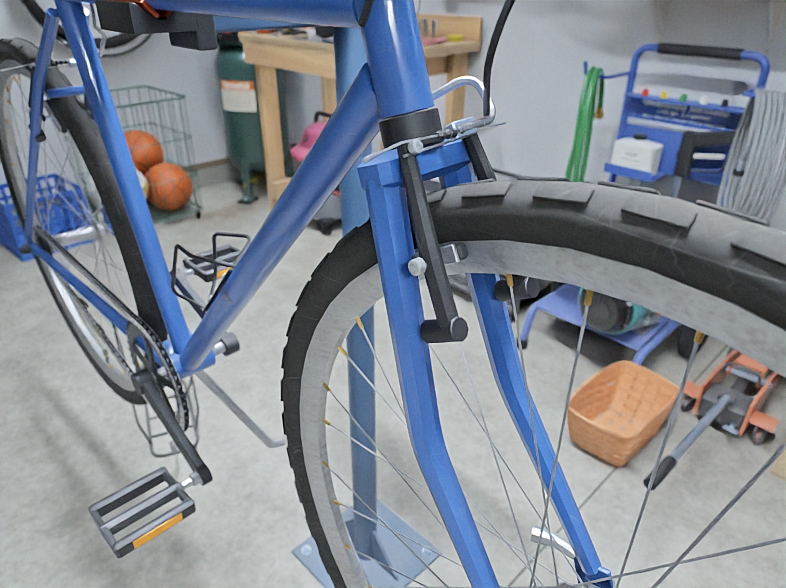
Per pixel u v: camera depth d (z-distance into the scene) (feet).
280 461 5.030
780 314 0.780
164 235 9.370
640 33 6.337
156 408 2.577
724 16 5.728
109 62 9.544
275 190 9.707
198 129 11.027
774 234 0.795
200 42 1.979
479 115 8.238
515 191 1.047
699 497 4.700
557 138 7.483
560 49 7.051
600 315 5.608
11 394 5.816
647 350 5.707
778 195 4.804
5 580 4.034
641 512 1.194
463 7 7.827
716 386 5.449
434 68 7.702
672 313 0.921
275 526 4.437
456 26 7.863
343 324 1.640
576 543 1.503
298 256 8.691
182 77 10.471
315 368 1.830
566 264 1.018
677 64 6.178
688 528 4.435
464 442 5.243
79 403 5.699
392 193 1.153
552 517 4.521
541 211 0.996
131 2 1.779
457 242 1.181
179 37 2.051
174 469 4.944
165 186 9.388
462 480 4.848
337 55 2.536
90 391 5.863
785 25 5.408
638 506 4.617
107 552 4.232
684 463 5.027
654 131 6.208
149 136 9.687
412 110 1.163
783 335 0.803
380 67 1.152
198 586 4.000
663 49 5.837
